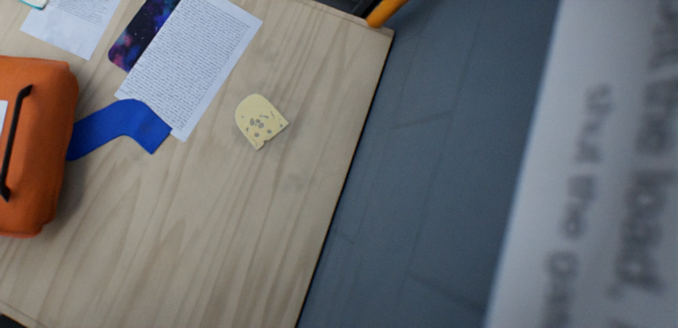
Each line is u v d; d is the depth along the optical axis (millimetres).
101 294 903
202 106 1007
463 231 461
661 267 240
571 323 278
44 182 887
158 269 911
